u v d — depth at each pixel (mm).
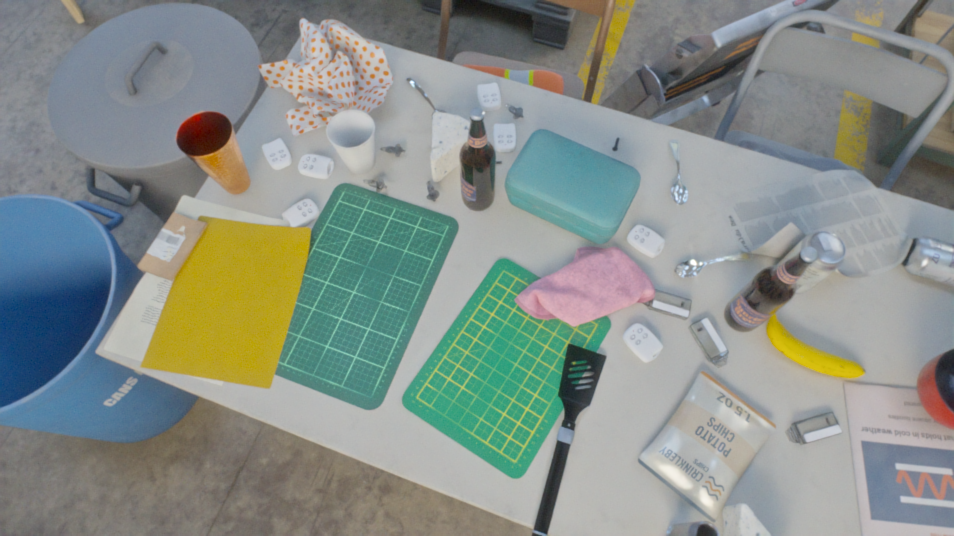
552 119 1164
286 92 1190
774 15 1270
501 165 1121
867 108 2101
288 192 1097
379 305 1006
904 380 957
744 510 815
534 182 1018
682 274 1027
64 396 1184
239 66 1406
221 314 1000
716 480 867
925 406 898
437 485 893
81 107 1352
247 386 952
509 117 1165
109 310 1178
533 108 1174
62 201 1274
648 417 934
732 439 886
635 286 1003
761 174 1114
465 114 1168
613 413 936
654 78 1414
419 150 1134
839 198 1093
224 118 992
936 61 2022
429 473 900
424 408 936
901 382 956
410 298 1011
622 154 1131
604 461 907
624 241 1057
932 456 905
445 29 1490
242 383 953
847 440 919
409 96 1186
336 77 1101
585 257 1019
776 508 880
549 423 927
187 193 1455
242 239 1056
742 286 1023
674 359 971
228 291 1017
